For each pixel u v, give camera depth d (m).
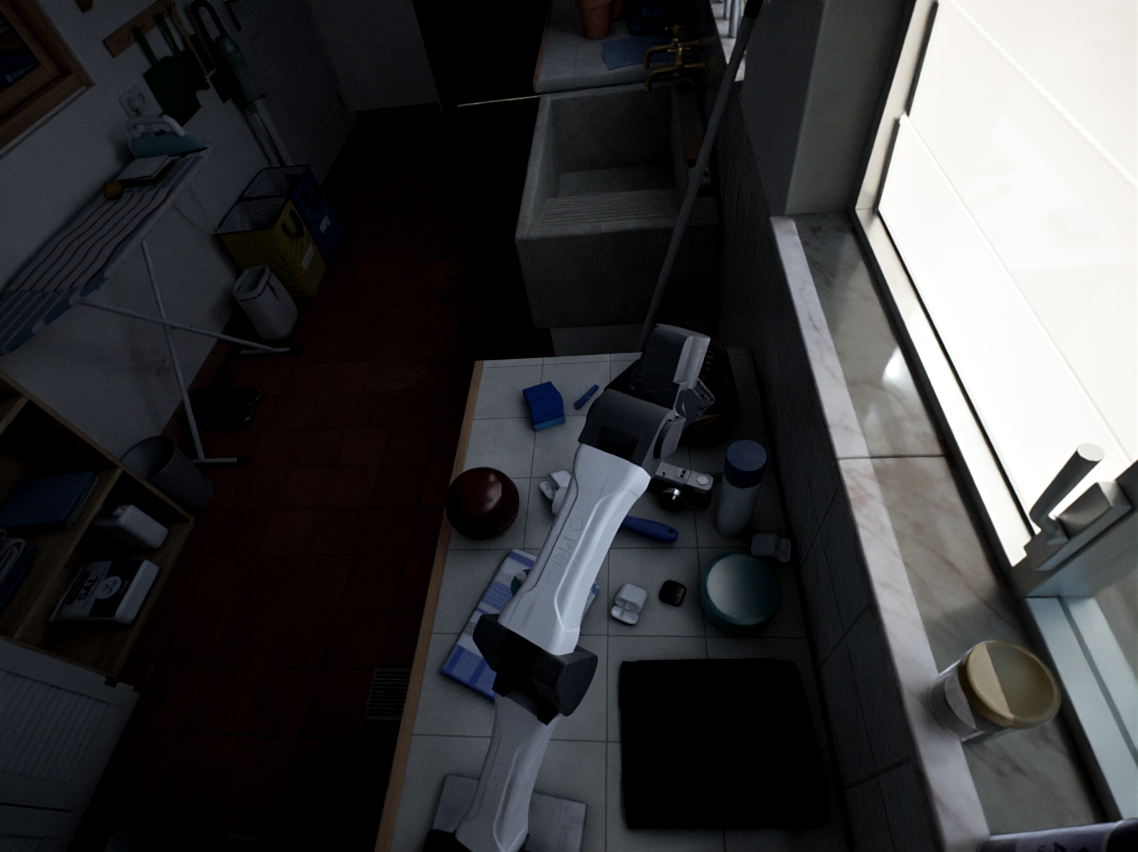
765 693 0.806
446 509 0.980
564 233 1.647
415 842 0.770
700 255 1.673
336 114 4.040
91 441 1.804
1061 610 0.525
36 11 2.037
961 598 0.560
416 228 3.357
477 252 3.134
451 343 2.715
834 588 0.745
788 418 0.951
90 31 2.216
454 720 0.856
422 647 0.927
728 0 1.463
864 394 0.721
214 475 2.407
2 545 1.620
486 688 0.858
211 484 2.354
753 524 0.984
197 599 2.062
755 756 0.767
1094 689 0.485
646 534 0.965
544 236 1.655
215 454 2.479
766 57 1.053
